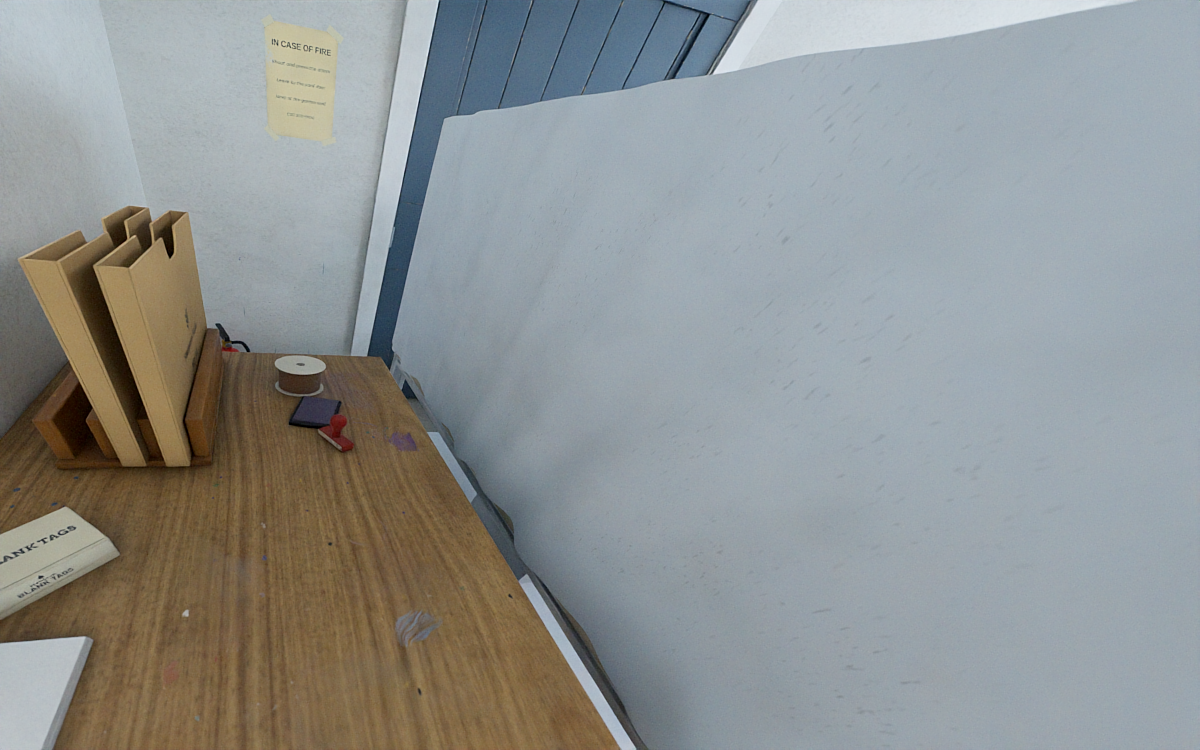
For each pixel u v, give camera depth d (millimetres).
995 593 231
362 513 537
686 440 396
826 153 301
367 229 1636
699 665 396
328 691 353
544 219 607
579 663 991
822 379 299
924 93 255
